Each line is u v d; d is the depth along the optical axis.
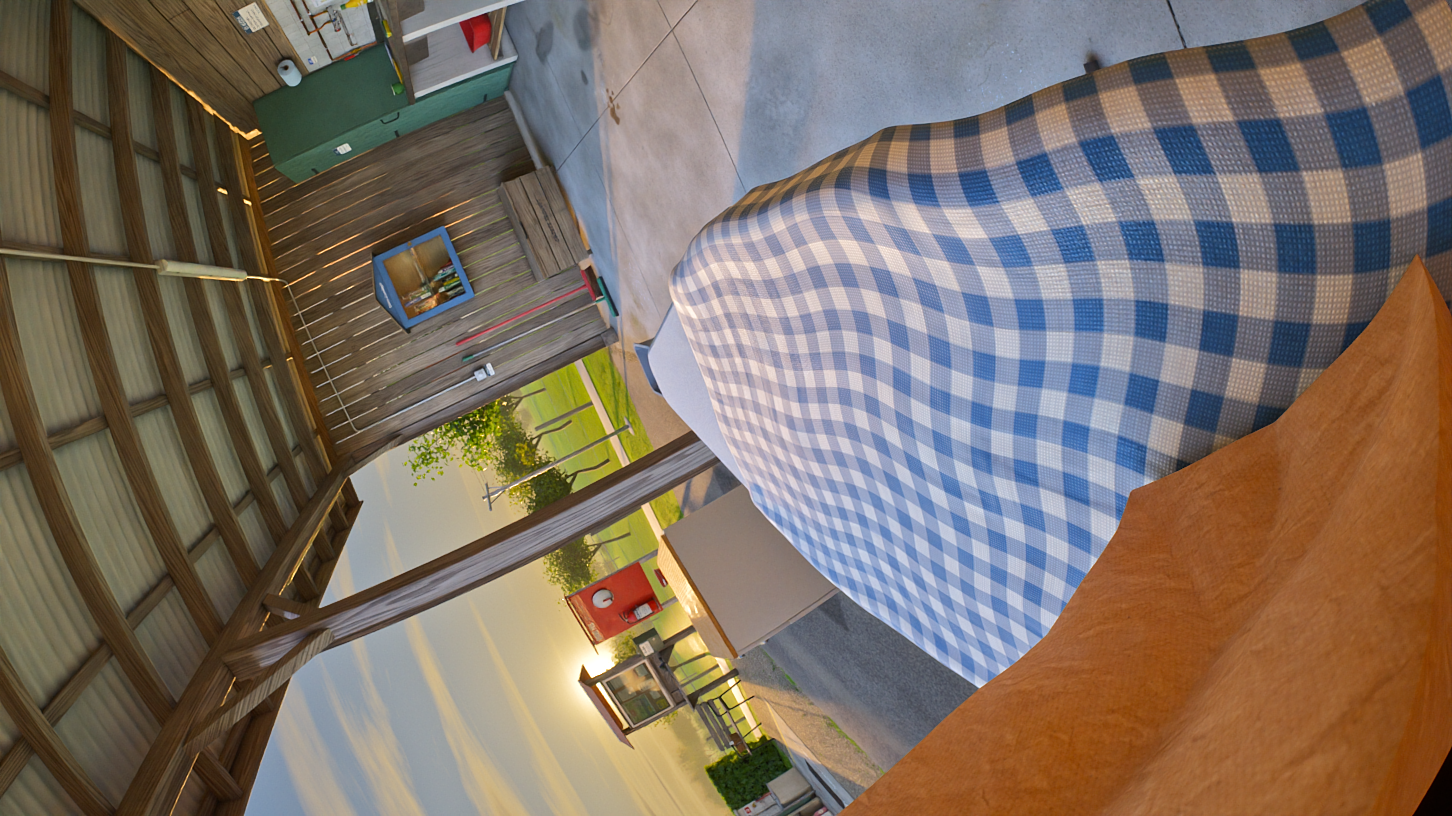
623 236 3.661
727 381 0.567
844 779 4.387
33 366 1.376
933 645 0.361
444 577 1.768
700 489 4.726
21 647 0.856
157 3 2.036
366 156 4.501
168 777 0.935
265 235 4.471
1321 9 0.251
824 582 2.138
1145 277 0.141
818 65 1.402
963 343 0.246
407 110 4.037
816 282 0.349
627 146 2.923
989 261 0.211
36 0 1.456
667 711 7.271
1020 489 0.236
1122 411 0.165
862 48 1.227
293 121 3.744
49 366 1.467
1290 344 0.088
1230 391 0.115
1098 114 0.137
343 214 4.468
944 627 0.344
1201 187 0.108
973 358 0.243
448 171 4.680
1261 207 0.089
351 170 4.472
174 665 1.573
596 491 1.920
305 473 4.070
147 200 2.570
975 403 0.252
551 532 1.857
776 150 1.772
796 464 0.492
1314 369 0.079
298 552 2.688
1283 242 0.084
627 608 7.115
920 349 0.279
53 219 1.637
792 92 1.559
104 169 2.118
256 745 1.646
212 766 1.297
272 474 3.328
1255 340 0.102
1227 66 0.087
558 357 4.949
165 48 2.415
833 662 3.337
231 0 2.411
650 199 2.965
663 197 2.798
